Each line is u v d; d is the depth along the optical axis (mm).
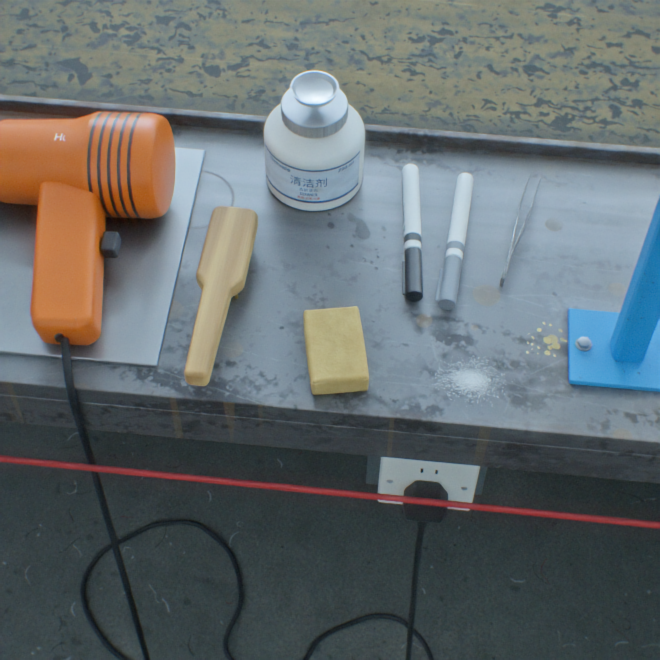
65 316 917
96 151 960
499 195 1052
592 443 920
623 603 1636
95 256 947
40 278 935
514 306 982
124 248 1007
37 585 1639
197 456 1759
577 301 986
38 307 923
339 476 1743
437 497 1071
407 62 1149
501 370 945
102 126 969
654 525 971
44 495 1719
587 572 1661
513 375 943
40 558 1662
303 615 1620
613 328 964
